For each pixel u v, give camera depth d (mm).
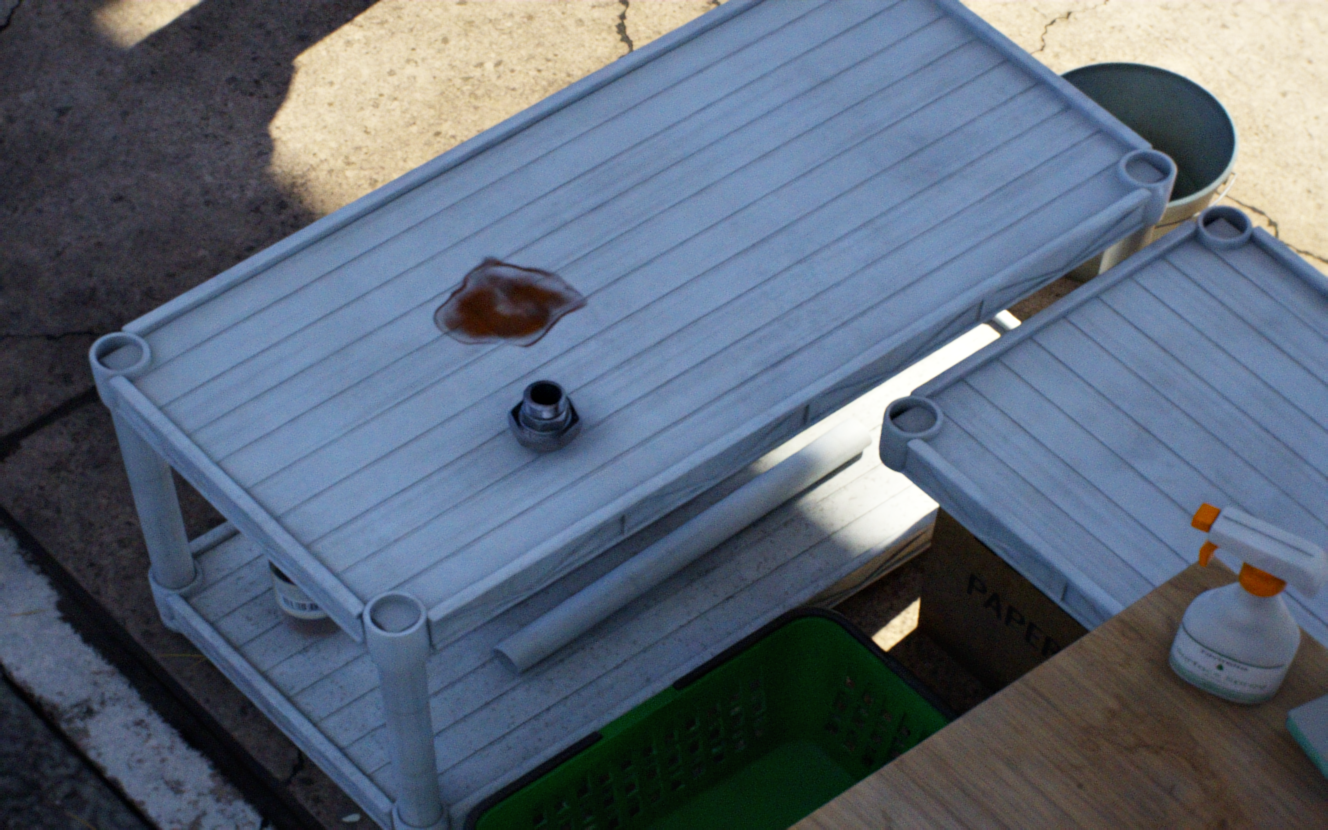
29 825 3128
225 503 2762
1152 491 2825
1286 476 2836
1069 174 2939
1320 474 2839
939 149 2953
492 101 3641
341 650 3149
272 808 3145
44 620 3259
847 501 3252
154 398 2788
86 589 3282
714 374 2810
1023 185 2931
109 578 3287
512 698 3122
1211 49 3703
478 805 2885
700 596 3189
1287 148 3623
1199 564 2294
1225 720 2396
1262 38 3714
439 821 3032
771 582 3199
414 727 2823
